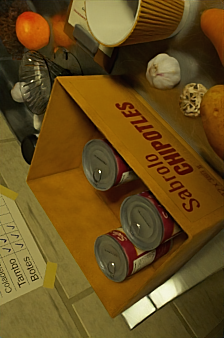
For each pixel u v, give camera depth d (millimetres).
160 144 443
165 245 525
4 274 562
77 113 555
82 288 606
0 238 601
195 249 450
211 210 384
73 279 610
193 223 357
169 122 492
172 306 663
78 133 601
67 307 574
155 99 503
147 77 456
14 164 726
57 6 636
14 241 608
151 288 497
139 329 601
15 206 657
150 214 410
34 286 570
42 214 673
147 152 418
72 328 553
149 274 575
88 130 613
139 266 491
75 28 587
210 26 371
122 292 531
